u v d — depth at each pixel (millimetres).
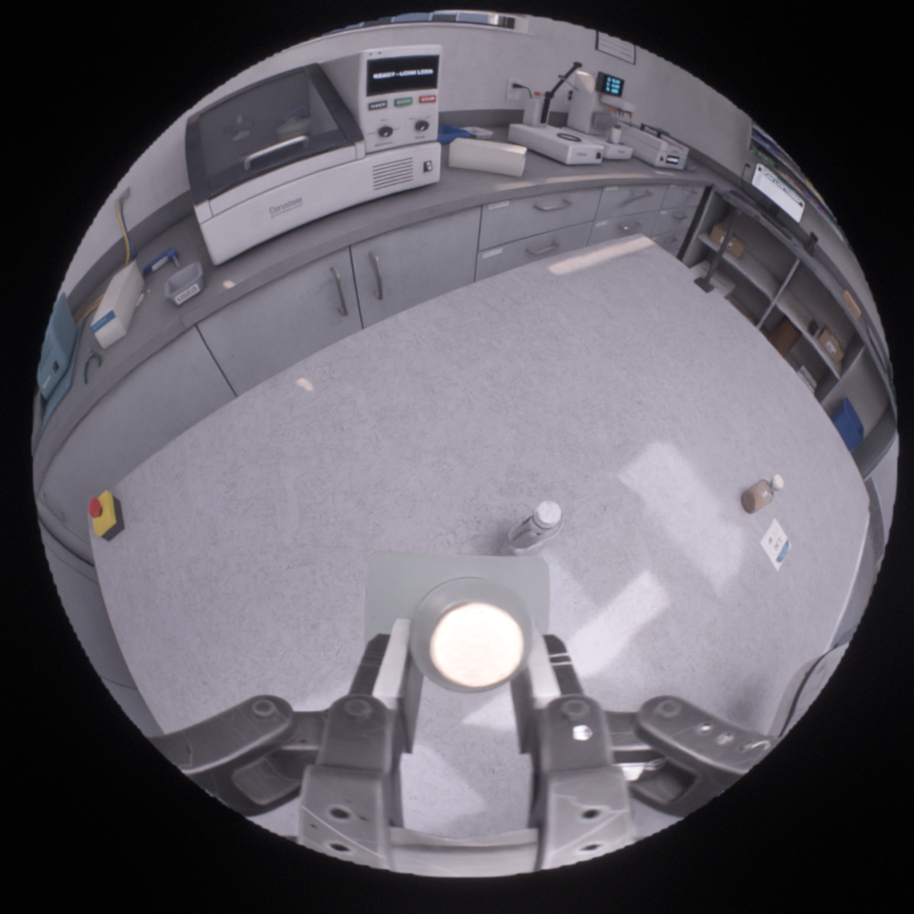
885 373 807
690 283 961
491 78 970
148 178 533
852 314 961
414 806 341
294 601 489
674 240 1591
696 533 575
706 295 941
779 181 1064
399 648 84
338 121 534
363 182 666
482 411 668
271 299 688
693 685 440
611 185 1002
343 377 689
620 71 1070
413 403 668
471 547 551
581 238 1195
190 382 677
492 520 574
